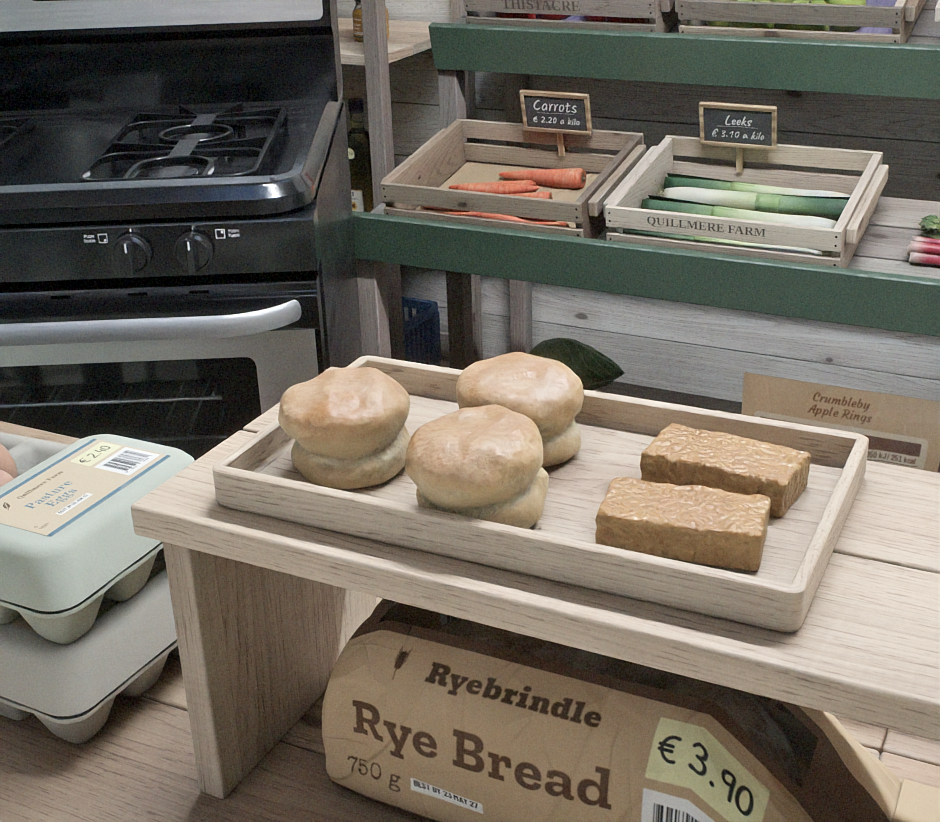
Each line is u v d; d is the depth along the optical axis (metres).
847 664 0.532
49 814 0.745
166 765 0.780
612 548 0.577
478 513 0.613
